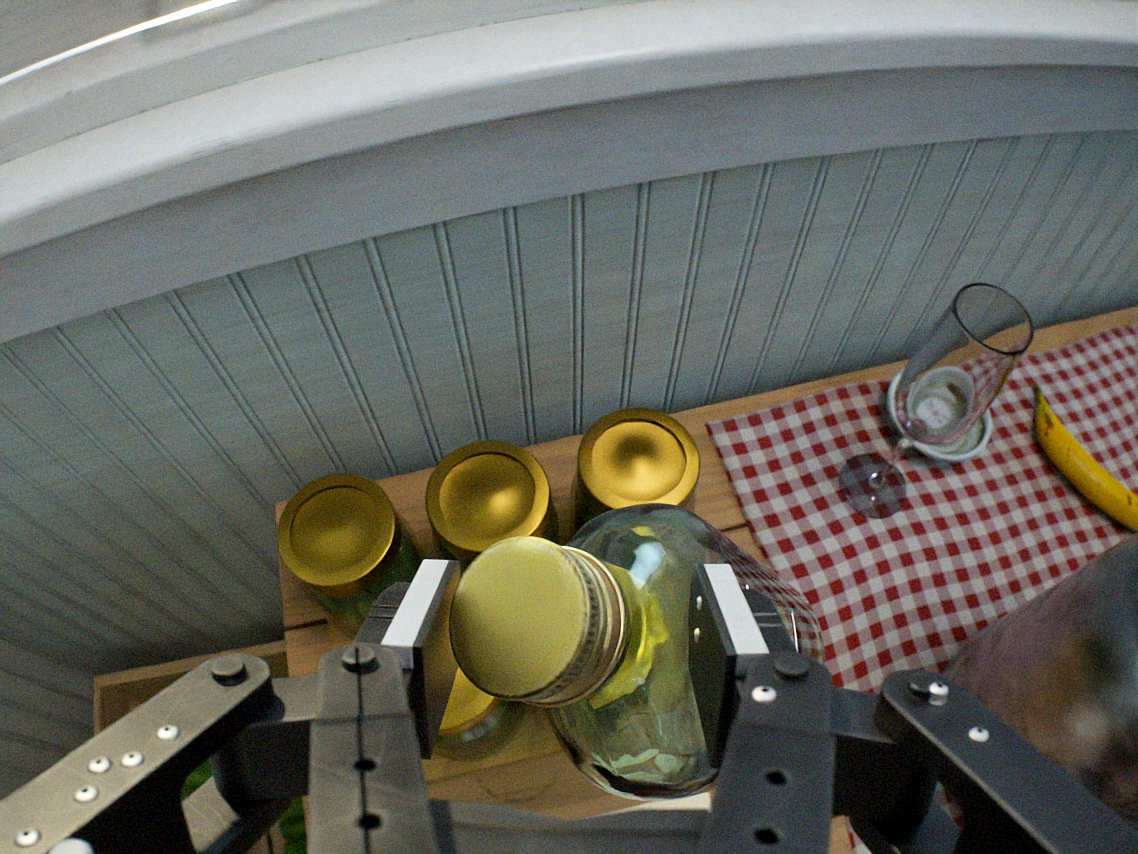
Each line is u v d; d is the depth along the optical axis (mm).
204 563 722
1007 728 77
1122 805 260
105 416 489
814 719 85
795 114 360
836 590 506
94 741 82
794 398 593
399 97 287
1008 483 529
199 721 88
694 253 470
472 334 500
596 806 454
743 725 77
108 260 356
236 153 290
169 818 80
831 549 522
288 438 562
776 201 439
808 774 68
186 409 504
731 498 555
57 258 345
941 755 75
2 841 63
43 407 465
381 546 408
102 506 590
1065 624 309
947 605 488
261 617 882
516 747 467
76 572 686
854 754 88
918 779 84
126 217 336
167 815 80
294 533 421
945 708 83
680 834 69
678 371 590
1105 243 538
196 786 900
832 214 458
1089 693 275
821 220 461
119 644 883
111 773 76
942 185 447
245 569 752
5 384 436
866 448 560
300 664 524
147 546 667
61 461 522
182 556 699
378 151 339
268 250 378
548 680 115
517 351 526
